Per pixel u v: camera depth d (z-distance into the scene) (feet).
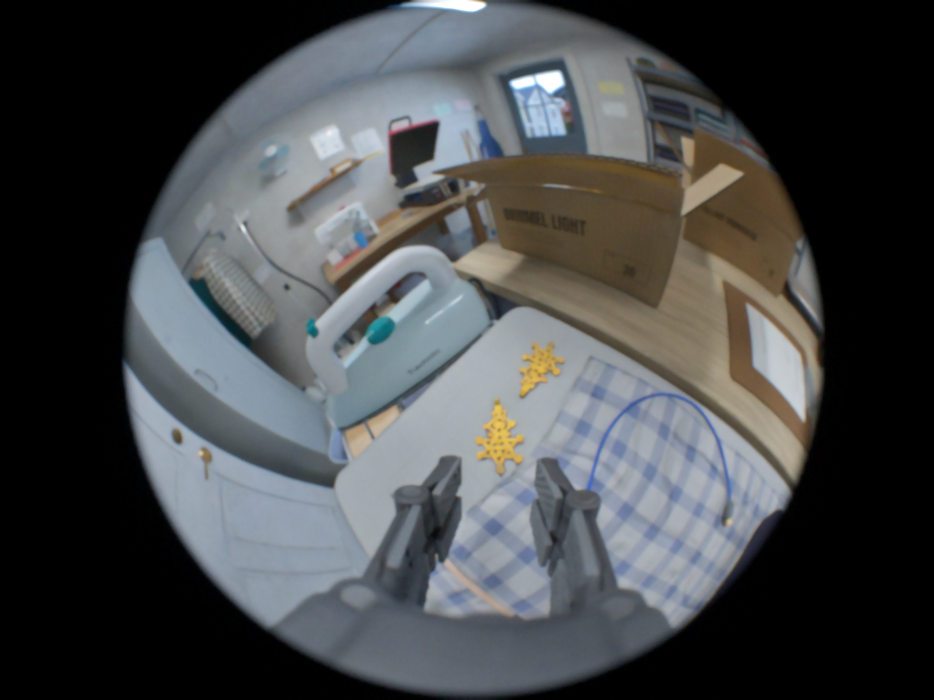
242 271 2.749
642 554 0.262
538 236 0.985
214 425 1.314
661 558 0.219
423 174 4.993
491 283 1.125
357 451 2.651
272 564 0.702
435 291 0.865
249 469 1.466
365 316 4.223
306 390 4.345
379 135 3.463
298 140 2.167
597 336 0.786
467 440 0.654
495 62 2.368
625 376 0.604
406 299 0.897
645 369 0.599
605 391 0.602
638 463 0.439
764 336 0.343
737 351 0.424
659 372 0.609
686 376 0.511
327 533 1.968
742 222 0.378
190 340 1.095
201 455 0.751
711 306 0.593
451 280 0.859
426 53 1.474
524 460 0.562
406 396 0.880
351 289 0.648
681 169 1.845
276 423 2.400
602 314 0.779
